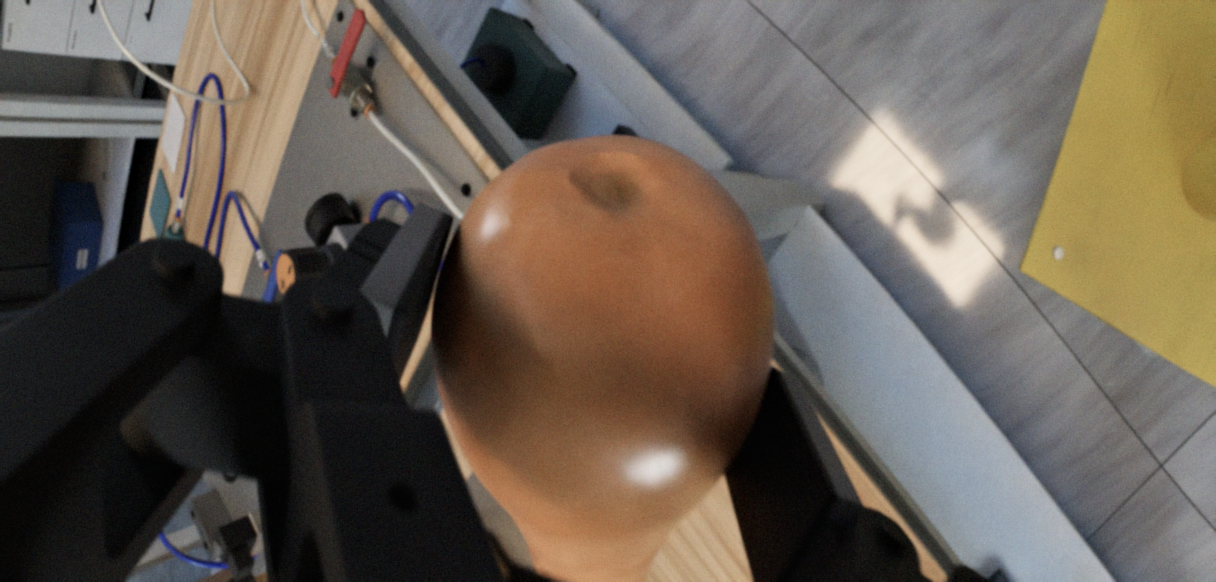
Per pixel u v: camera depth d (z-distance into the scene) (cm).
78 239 219.5
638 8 121.3
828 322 87.7
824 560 8.7
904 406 82.5
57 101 171.0
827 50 102.8
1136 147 75.7
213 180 64.4
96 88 226.6
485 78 95.0
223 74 61.9
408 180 45.6
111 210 219.6
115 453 6.0
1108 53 76.7
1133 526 79.3
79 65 224.5
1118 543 80.6
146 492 5.8
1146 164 75.1
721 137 114.6
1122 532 80.3
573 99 103.2
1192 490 74.3
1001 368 90.9
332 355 6.2
